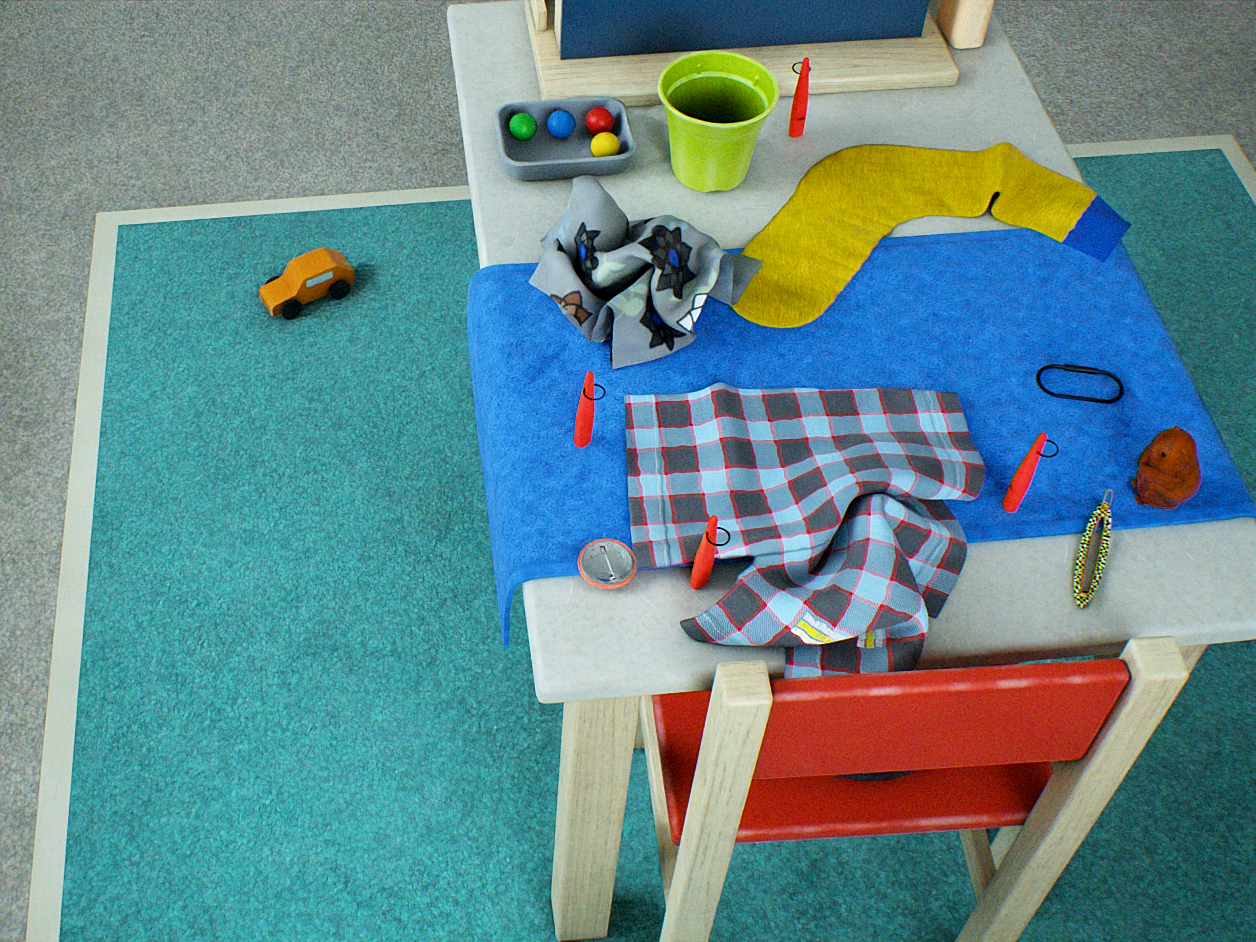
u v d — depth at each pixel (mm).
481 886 1404
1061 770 1051
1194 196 1969
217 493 1711
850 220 1242
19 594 1638
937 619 998
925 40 1372
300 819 1454
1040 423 1096
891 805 1135
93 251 1978
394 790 1470
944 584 1011
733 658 985
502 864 1417
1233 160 2013
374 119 2132
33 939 1386
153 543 1670
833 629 968
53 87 2207
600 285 1157
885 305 1177
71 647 1587
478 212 1268
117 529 1684
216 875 1419
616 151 1285
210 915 1394
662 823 1290
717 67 1265
